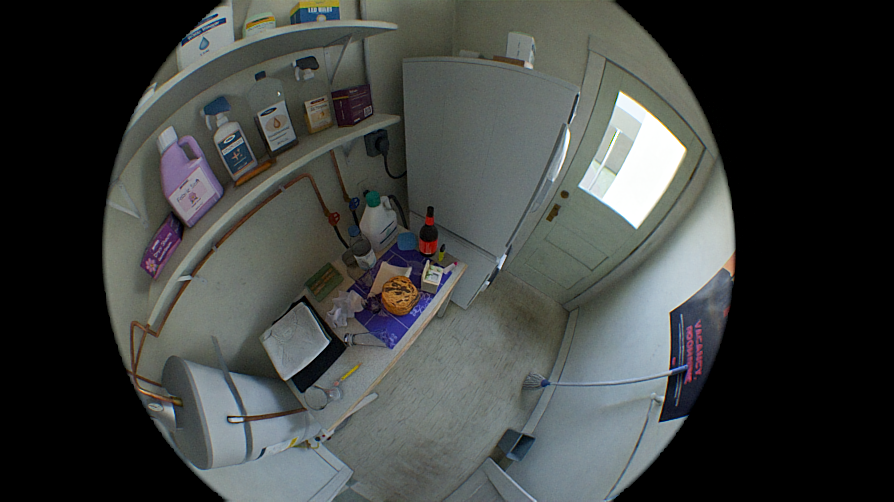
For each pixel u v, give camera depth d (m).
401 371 1.307
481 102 0.458
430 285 0.730
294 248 0.718
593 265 1.097
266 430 0.317
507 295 1.698
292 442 0.423
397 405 1.130
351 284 0.812
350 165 0.756
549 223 1.193
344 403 0.504
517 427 0.932
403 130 0.890
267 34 0.092
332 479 0.487
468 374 1.278
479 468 0.715
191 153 0.191
